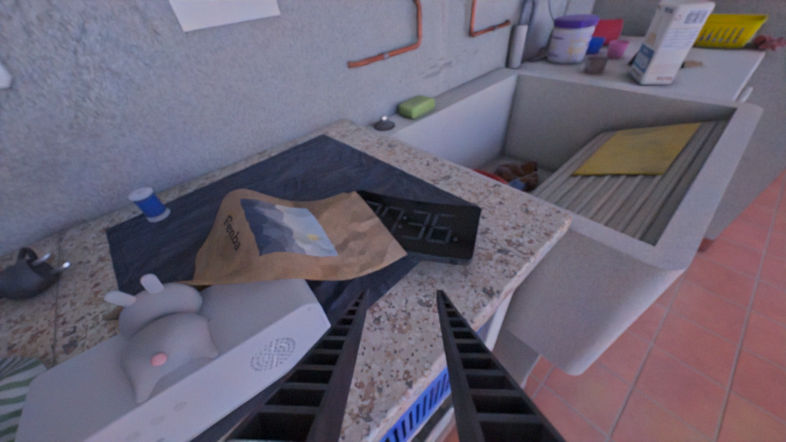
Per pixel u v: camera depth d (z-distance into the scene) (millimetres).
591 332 446
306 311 209
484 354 107
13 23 310
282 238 261
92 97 372
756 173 1103
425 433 880
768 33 932
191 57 419
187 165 478
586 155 698
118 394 170
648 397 949
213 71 444
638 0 1105
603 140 742
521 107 932
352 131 579
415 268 305
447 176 430
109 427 159
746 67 779
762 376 966
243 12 433
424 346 243
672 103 665
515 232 332
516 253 309
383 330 257
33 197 378
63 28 332
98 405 166
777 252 1319
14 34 313
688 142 586
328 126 608
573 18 888
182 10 388
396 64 668
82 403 168
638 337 1093
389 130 660
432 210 326
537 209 358
